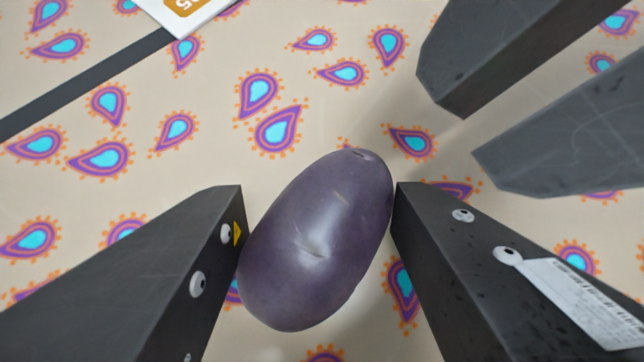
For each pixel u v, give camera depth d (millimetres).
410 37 164
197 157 137
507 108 149
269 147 139
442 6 172
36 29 161
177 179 133
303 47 160
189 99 148
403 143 141
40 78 150
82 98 147
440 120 146
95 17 165
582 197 133
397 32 165
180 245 66
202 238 68
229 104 147
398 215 98
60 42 159
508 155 51
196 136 141
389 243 125
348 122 145
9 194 129
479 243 66
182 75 153
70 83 149
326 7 170
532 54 58
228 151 138
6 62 153
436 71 60
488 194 133
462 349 55
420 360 110
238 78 152
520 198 133
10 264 120
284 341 112
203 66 155
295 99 149
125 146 138
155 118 144
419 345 112
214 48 159
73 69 153
